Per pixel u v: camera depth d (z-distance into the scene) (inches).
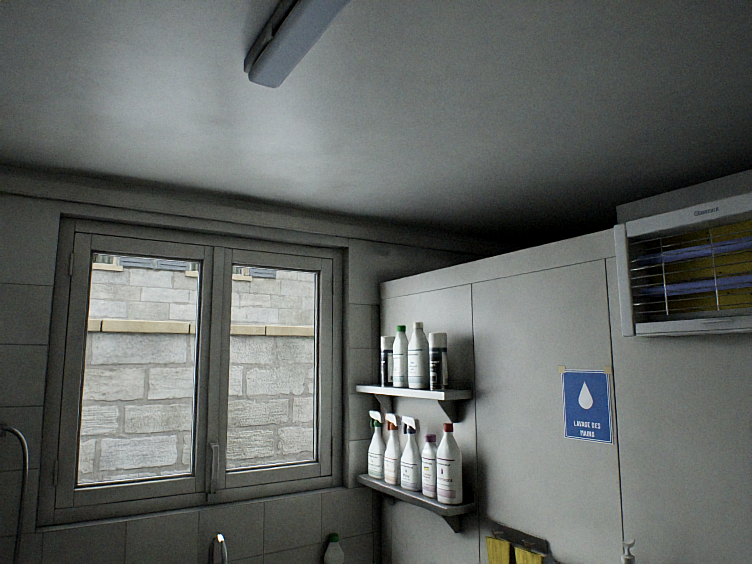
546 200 84.16
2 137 58.35
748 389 42.44
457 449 69.39
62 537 64.25
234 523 75.76
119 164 67.37
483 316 70.49
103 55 42.89
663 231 46.56
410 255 100.01
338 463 88.47
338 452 88.75
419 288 83.50
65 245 71.11
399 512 83.41
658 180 74.52
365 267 94.23
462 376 73.16
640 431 50.28
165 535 70.64
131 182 74.12
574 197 82.59
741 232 40.50
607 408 53.48
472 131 58.48
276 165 68.50
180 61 44.11
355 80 47.68
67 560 64.16
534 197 82.60
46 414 67.20
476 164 68.43
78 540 65.13
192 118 54.74
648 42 41.53
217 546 74.04
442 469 69.12
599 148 63.00
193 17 38.37
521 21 39.10
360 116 54.88
